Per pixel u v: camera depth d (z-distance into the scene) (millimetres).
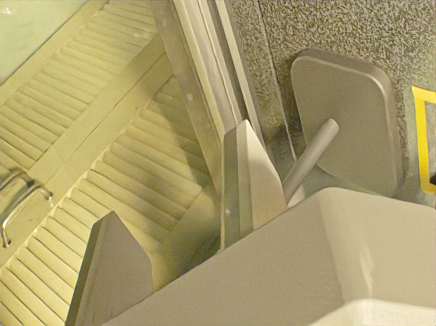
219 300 95
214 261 102
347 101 548
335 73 537
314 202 97
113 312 150
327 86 555
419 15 455
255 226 125
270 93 651
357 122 556
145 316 103
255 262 96
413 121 527
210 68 672
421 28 461
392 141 541
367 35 505
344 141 586
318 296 84
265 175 155
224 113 708
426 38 463
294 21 557
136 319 104
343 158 603
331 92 556
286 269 91
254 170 145
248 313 90
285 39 581
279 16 567
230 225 128
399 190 597
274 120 677
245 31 617
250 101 681
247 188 135
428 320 82
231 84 693
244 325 89
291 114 648
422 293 84
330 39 539
